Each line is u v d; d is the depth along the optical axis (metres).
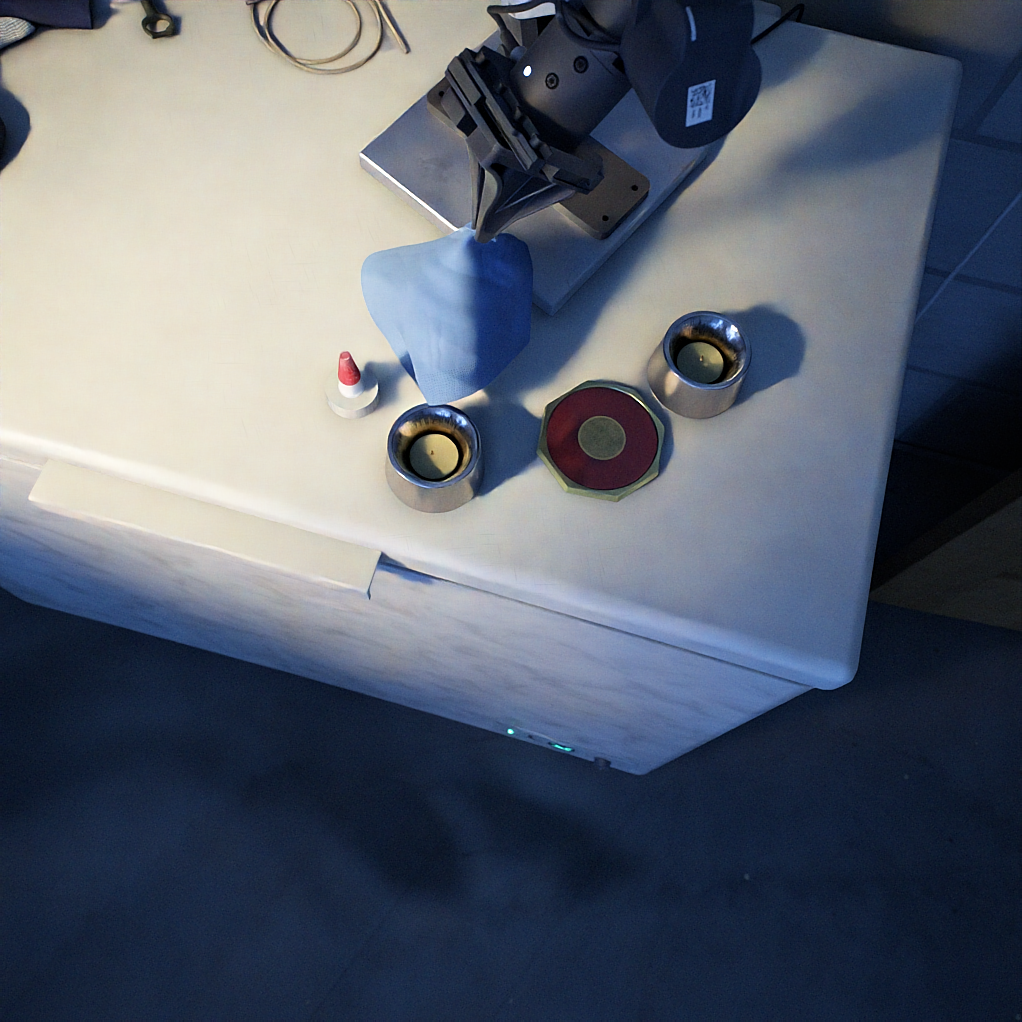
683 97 0.505
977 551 1.381
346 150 0.869
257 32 0.900
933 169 0.899
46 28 0.888
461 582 0.778
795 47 0.937
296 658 1.373
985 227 1.257
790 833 1.523
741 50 0.494
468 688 1.227
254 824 1.480
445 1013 1.412
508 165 0.578
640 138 0.871
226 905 1.442
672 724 1.078
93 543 1.029
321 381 0.791
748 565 0.759
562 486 0.770
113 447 0.761
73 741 1.507
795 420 0.805
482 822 1.499
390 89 0.894
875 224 0.875
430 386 0.725
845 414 0.810
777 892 1.493
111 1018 1.390
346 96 0.888
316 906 1.448
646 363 0.815
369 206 0.851
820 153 0.898
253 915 1.440
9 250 0.813
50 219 0.825
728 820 1.523
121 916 1.431
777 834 1.521
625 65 0.533
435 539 0.751
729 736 1.567
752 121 0.906
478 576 0.753
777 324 0.835
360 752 1.523
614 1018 1.423
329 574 0.751
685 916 1.473
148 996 1.400
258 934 1.432
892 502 1.724
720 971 1.452
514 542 0.754
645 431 0.785
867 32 1.056
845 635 0.745
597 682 0.993
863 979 1.462
